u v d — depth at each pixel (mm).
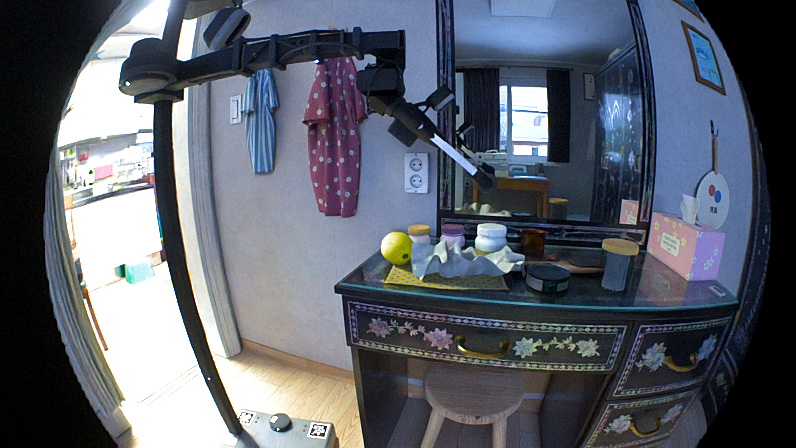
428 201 930
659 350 416
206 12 510
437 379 683
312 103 862
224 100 1073
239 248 1216
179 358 1175
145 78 326
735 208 600
